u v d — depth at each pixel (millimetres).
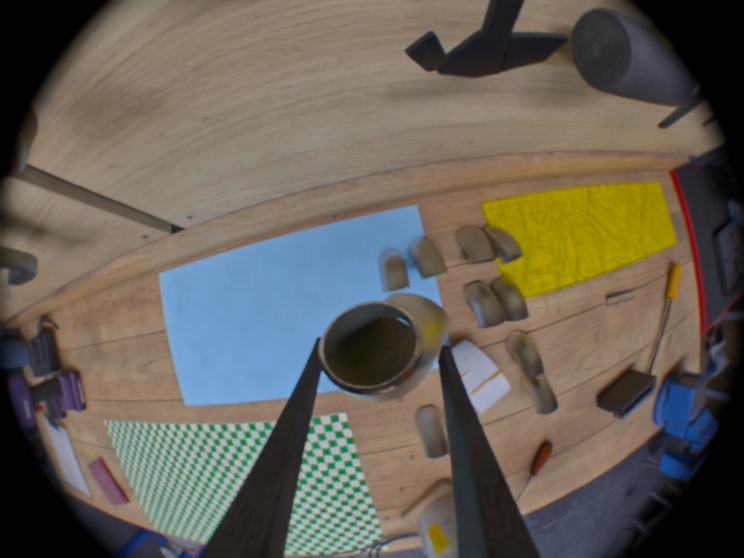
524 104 211
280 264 455
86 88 76
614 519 1137
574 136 281
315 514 418
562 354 433
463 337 441
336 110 193
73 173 129
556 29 111
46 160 97
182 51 93
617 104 194
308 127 207
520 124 250
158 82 105
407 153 292
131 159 157
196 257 464
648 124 226
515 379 433
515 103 210
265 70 132
